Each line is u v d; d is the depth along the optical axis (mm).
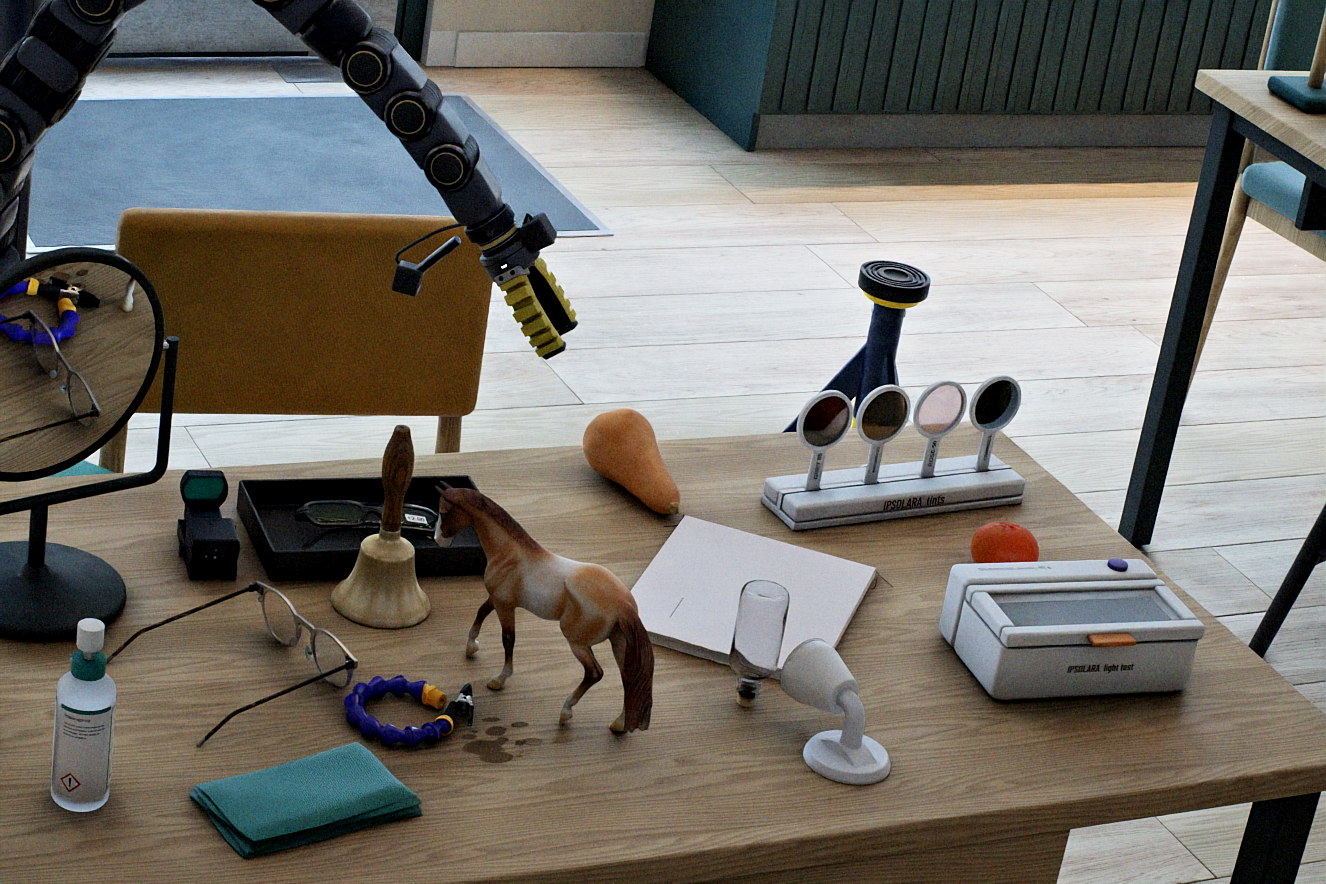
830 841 2195
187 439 4351
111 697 2038
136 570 2397
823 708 2288
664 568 2521
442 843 2103
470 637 2345
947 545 2668
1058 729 2389
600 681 2349
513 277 2574
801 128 5957
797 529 2647
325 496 2543
